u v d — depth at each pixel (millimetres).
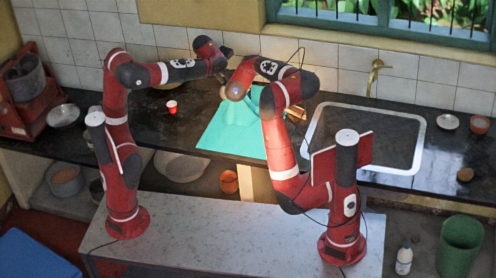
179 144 2928
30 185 3852
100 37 3409
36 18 3472
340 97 3094
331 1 4994
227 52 2774
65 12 3366
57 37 3520
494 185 2551
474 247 3106
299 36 2995
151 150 3498
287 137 2194
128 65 2301
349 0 4992
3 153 3532
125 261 2594
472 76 2782
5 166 3612
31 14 3463
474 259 3025
